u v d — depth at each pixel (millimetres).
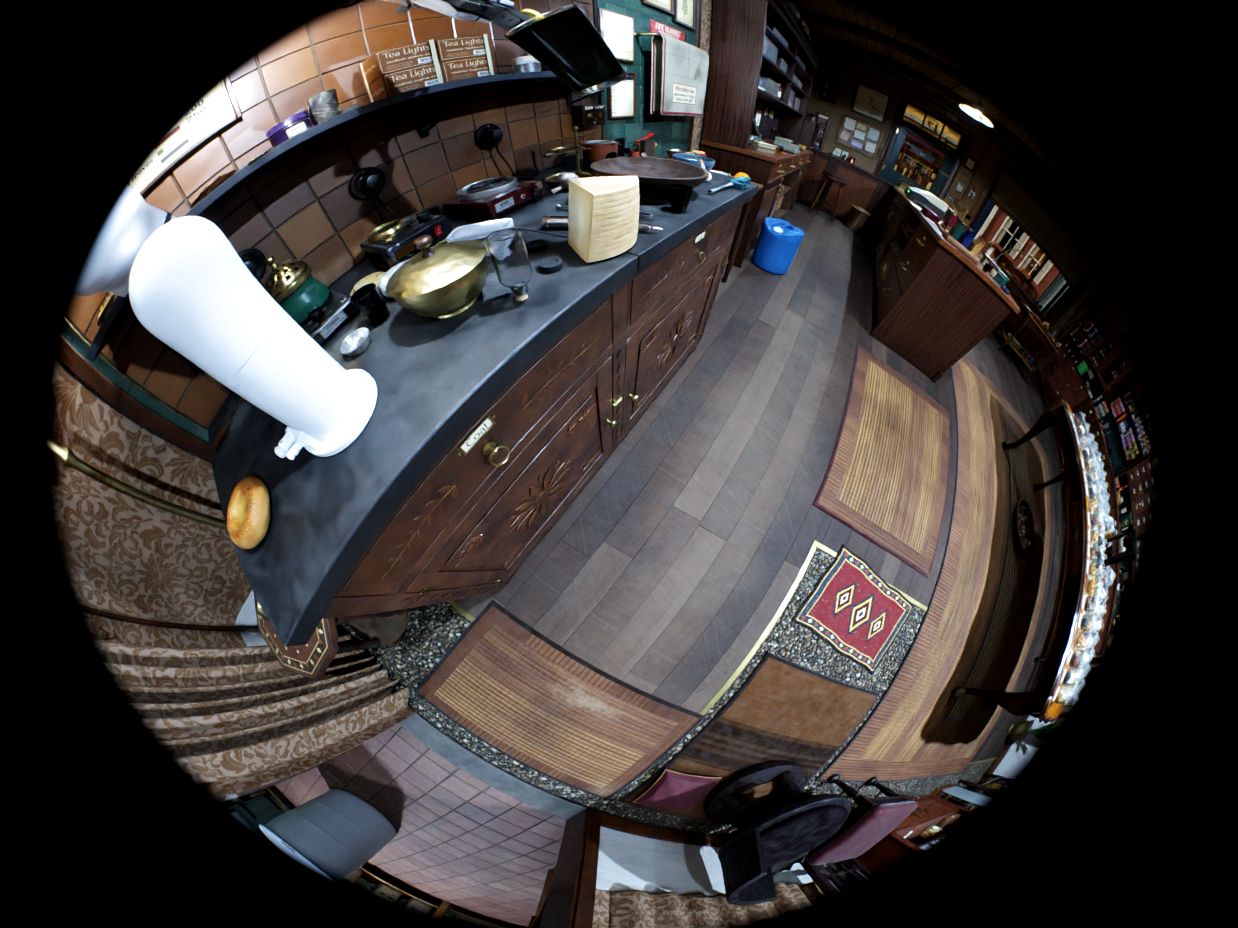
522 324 333
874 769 424
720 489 1151
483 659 893
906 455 1162
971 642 642
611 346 590
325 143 187
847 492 1109
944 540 955
